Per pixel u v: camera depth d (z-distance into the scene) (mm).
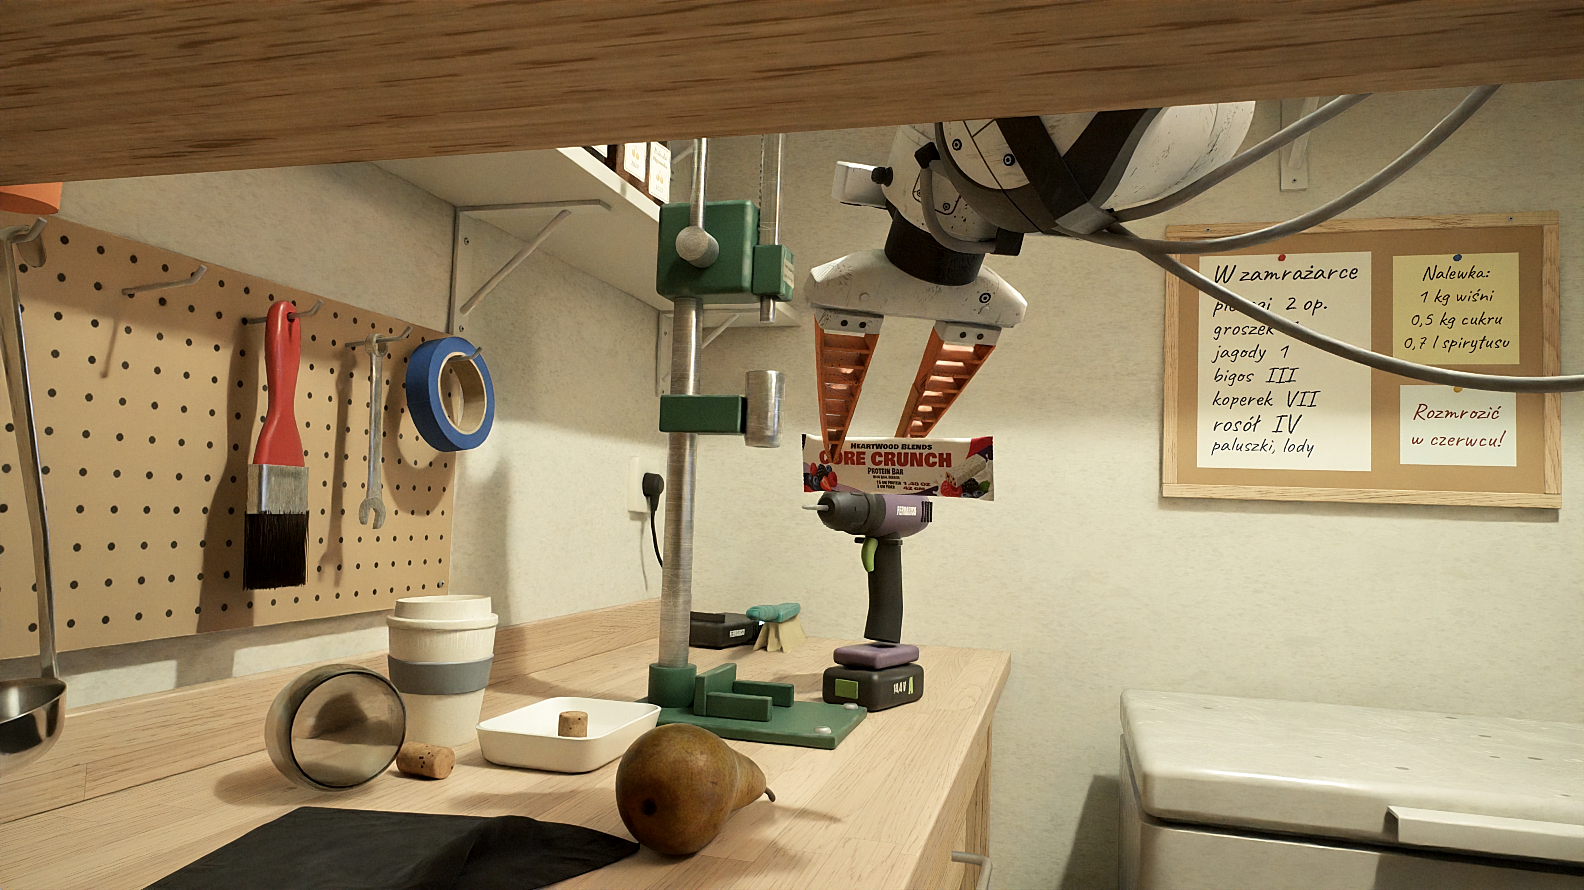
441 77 144
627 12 123
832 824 675
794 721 942
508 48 134
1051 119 414
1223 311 1528
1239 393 1514
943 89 142
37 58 143
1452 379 444
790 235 1734
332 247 906
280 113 160
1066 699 1560
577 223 1131
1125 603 1547
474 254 1120
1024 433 1605
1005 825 1572
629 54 134
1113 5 117
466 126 163
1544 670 1394
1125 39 125
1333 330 1485
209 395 761
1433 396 1444
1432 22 118
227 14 127
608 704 917
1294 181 1509
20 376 569
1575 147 1428
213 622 768
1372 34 121
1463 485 1426
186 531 743
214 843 596
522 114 157
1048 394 1599
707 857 603
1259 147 478
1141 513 1550
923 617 1628
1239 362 1517
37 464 576
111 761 684
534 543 1258
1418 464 1443
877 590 1121
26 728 533
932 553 1631
